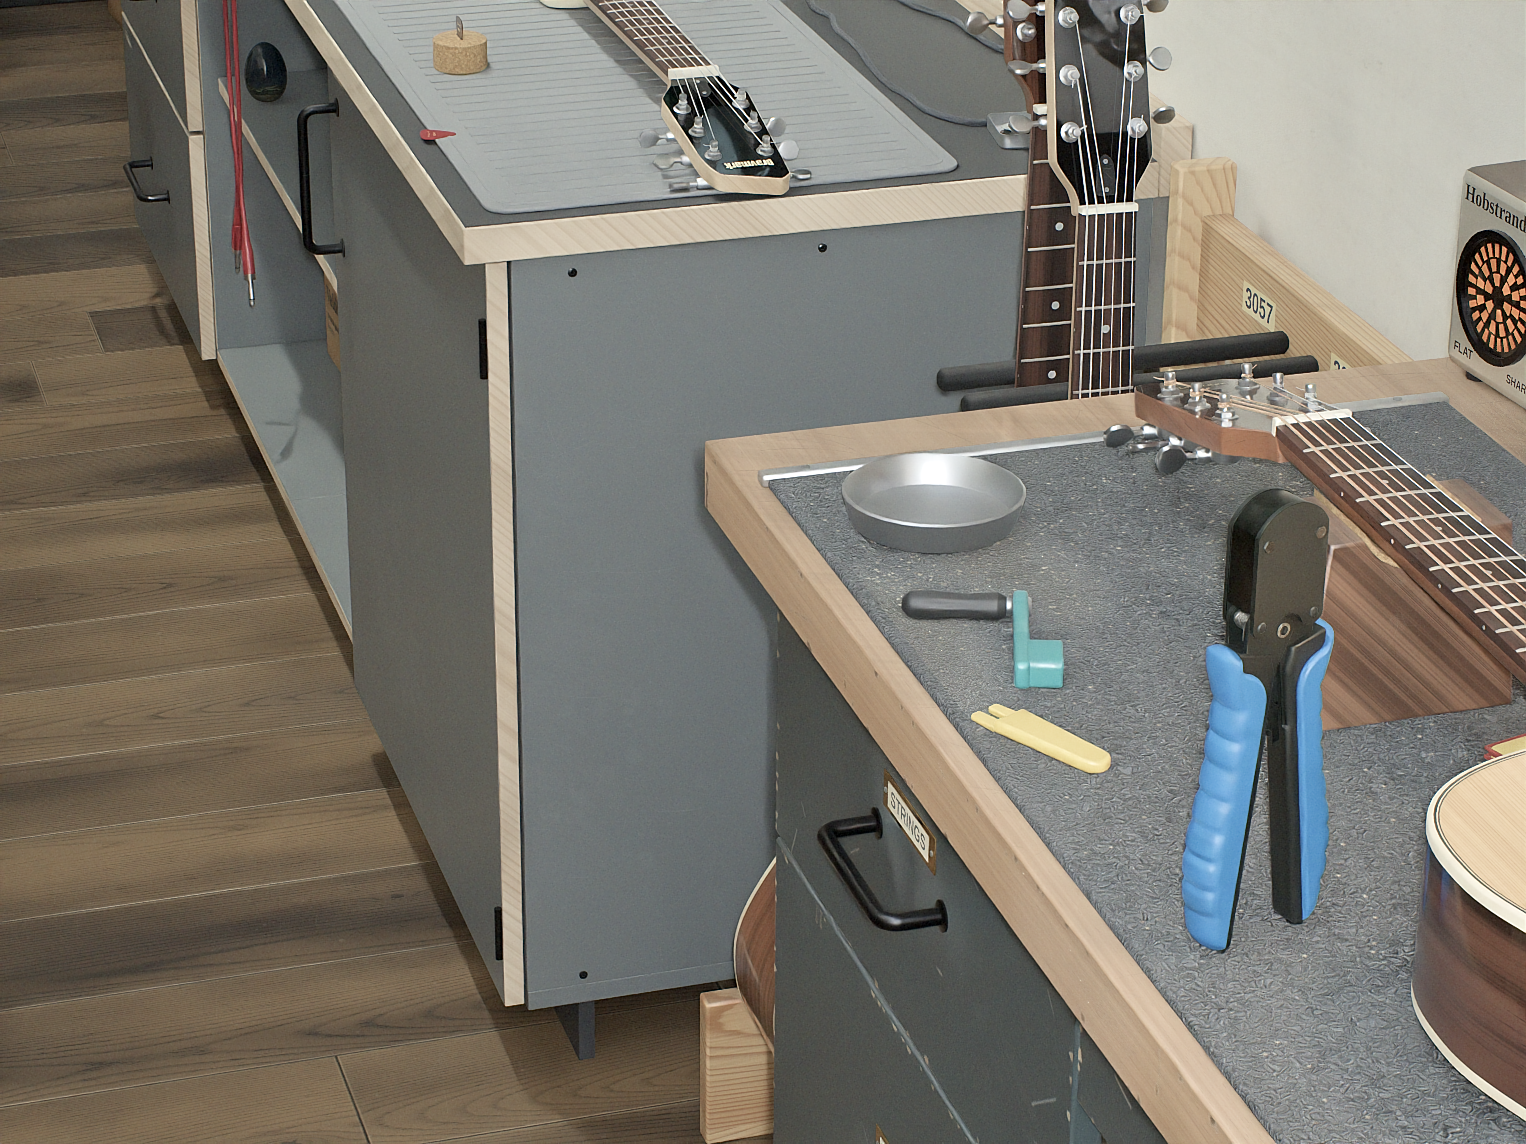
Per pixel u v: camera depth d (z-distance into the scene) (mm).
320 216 4051
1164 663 1965
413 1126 3235
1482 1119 1573
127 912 3564
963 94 3268
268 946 3509
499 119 3182
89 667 4040
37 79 5942
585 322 3022
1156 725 1900
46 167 5550
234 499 4450
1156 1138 1769
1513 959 1529
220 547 4325
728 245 3032
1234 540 1624
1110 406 2302
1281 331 2854
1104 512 2142
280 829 3715
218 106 4516
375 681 3706
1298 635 1653
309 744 3881
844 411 3125
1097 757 1853
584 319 3020
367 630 3715
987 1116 2010
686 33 3415
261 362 4605
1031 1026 1923
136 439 4614
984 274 3112
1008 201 3080
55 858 3658
